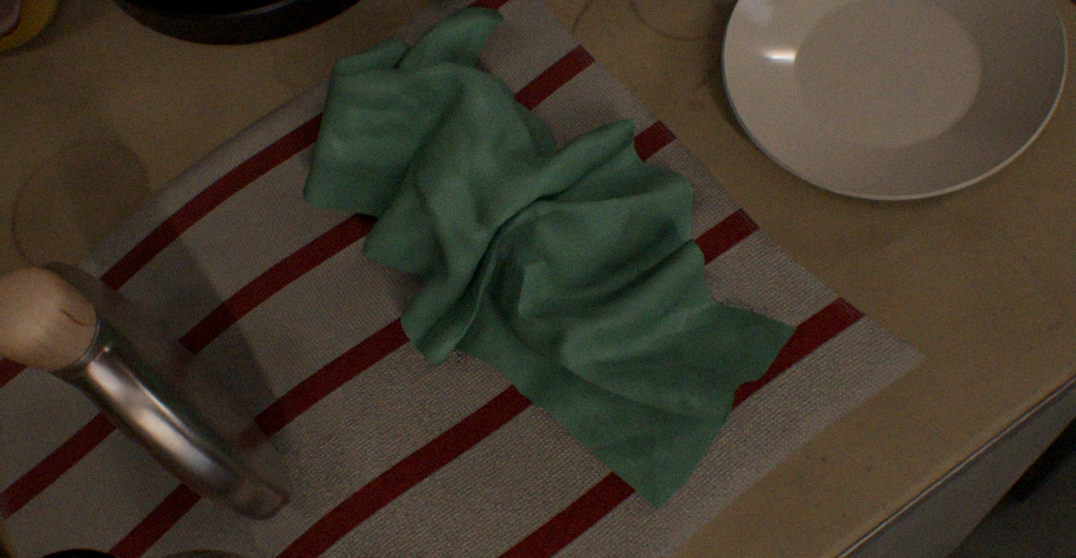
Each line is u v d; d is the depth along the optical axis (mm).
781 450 398
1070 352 393
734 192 440
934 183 408
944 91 433
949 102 431
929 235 418
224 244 474
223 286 467
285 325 455
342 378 442
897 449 392
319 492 426
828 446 397
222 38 506
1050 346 395
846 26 451
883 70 441
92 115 515
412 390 434
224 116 500
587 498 405
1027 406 390
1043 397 391
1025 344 397
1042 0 425
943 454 389
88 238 490
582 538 400
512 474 414
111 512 440
